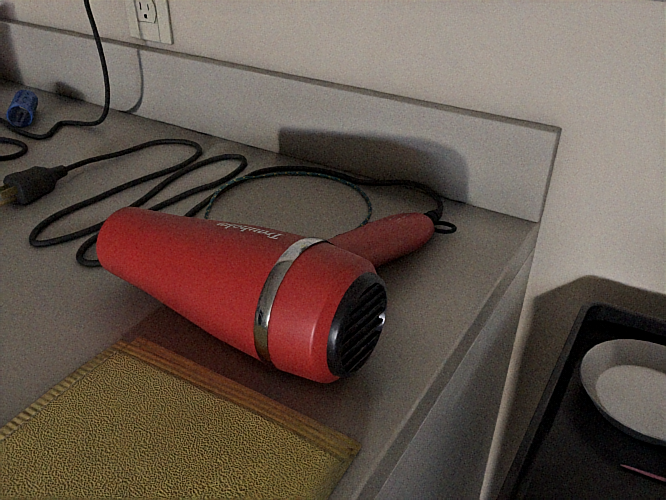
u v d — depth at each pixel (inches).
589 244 22.59
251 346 14.66
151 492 12.19
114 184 24.90
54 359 16.13
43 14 32.94
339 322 13.59
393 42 23.01
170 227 16.50
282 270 14.07
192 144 28.20
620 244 21.98
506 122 21.47
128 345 16.02
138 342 16.23
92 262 19.71
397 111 23.47
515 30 20.49
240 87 27.07
